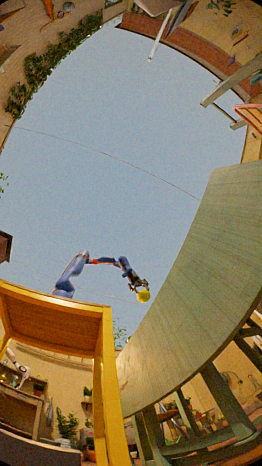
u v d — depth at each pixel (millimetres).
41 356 1816
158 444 133
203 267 355
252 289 202
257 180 255
